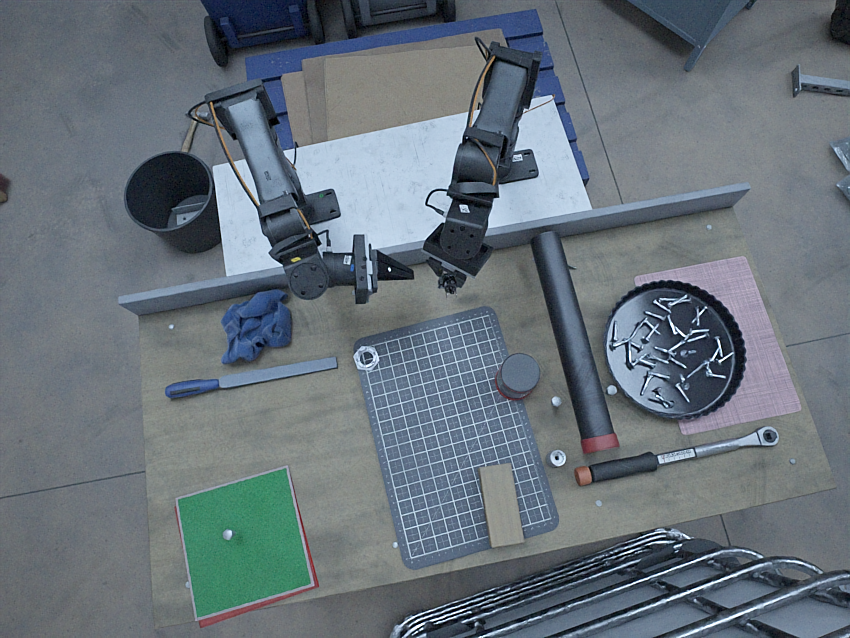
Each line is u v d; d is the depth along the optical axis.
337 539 1.061
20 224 2.244
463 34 2.272
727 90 2.368
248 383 1.136
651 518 1.061
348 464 1.101
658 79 2.389
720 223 1.235
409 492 1.081
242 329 1.156
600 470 1.052
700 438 1.103
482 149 0.812
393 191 1.369
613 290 1.194
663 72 2.399
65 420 2.011
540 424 1.116
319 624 1.807
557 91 2.209
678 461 1.071
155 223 2.133
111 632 1.807
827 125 2.312
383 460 1.099
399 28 2.489
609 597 1.331
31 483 1.949
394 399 1.133
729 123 2.321
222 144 0.896
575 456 1.097
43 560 1.874
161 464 1.106
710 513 1.062
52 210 2.259
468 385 1.139
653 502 1.070
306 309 1.194
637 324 1.168
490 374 1.144
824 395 1.989
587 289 1.196
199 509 1.076
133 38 2.504
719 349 1.138
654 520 1.060
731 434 1.104
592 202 2.225
